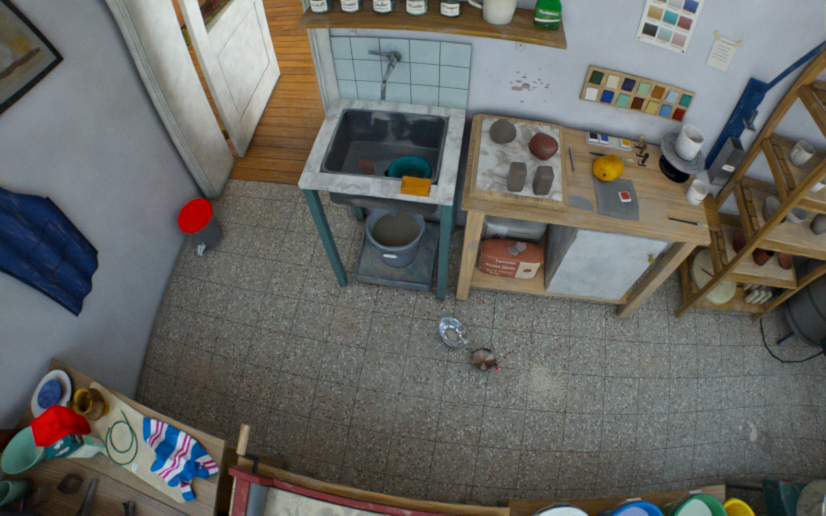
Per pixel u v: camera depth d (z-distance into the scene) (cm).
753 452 169.0
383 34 146.4
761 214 153.0
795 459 164.9
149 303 209.5
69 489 100.3
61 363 123.7
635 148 165.5
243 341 211.7
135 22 140.4
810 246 144.0
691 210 149.8
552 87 155.4
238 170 270.5
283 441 185.8
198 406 191.7
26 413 112.6
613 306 221.5
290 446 184.7
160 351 205.9
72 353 140.2
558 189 149.1
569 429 188.8
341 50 153.4
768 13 98.6
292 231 246.2
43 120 114.2
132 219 188.3
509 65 150.4
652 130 161.9
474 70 155.2
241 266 234.4
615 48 133.4
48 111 115.5
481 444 186.8
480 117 167.3
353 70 161.5
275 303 223.2
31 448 105.5
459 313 220.9
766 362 196.5
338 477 177.8
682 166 147.2
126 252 185.5
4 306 107.4
